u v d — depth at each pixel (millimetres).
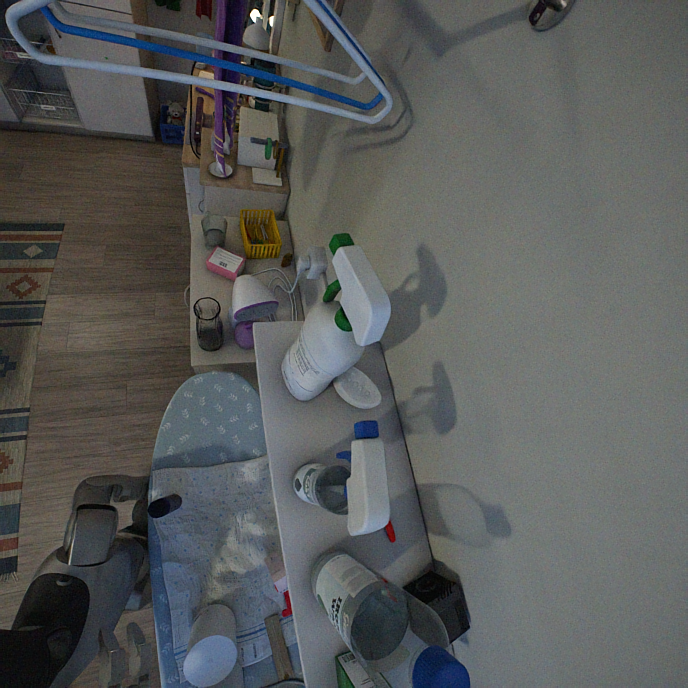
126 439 1368
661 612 169
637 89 167
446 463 397
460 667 165
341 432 453
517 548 290
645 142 169
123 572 462
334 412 462
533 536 272
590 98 196
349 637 227
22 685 222
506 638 298
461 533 371
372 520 208
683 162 152
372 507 210
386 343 530
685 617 156
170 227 1903
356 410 477
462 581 368
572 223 225
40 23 1500
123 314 1584
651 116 163
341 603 260
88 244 1648
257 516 694
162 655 518
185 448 697
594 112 195
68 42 1372
